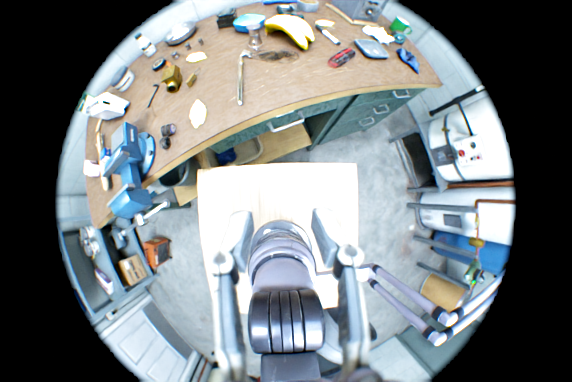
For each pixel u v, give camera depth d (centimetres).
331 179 52.1
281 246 32.0
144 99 31.3
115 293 65.6
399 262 131.8
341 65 34.6
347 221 52.8
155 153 32.5
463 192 74.9
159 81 31.4
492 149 32.0
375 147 126.1
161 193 116.6
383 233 129.2
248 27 26.0
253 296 17.8
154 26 20.5
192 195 101.3
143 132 30.8
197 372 97.2
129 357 44.1
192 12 24.5
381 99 54.0
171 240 118.5
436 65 61.9
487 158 38.0
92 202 30.8
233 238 7.1
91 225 62.7
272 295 18.1
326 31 32.2
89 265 58.2
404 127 127.7
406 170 128.9
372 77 35.3
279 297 17.8
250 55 32.6
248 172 50.5
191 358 107.3
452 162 67.5
